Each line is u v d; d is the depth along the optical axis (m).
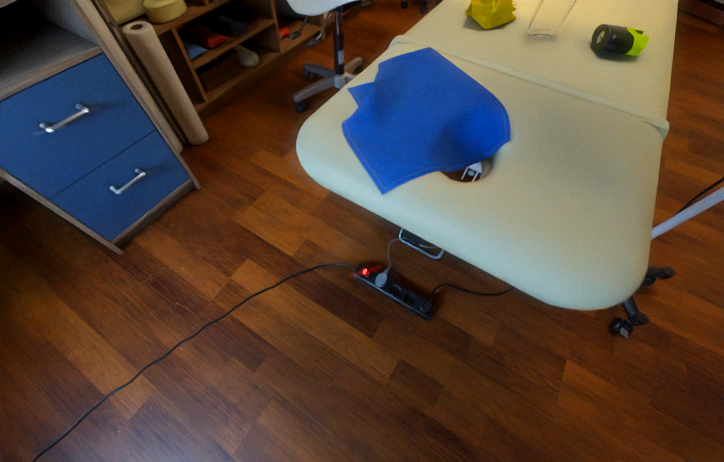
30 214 1.202
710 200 0.722
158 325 0.979
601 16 0.780
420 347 0.959
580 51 0.684
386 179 0.471
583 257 0.399
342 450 0.810
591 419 0.860
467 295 1.055
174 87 1.189
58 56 0.745
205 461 0.792
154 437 0.818
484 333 0.985
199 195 1.270
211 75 1.466
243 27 1.464
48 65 0.723
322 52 1.899
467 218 0.435
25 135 0.737
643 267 0.408
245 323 0.989
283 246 1.146
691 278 1.104
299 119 1.544
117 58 1.021
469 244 0.434
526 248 0.411
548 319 1.013
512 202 0.446
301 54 1.882
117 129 0.904
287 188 1.298
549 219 0.430
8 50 0.757
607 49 0.658
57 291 1.033
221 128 1.498
